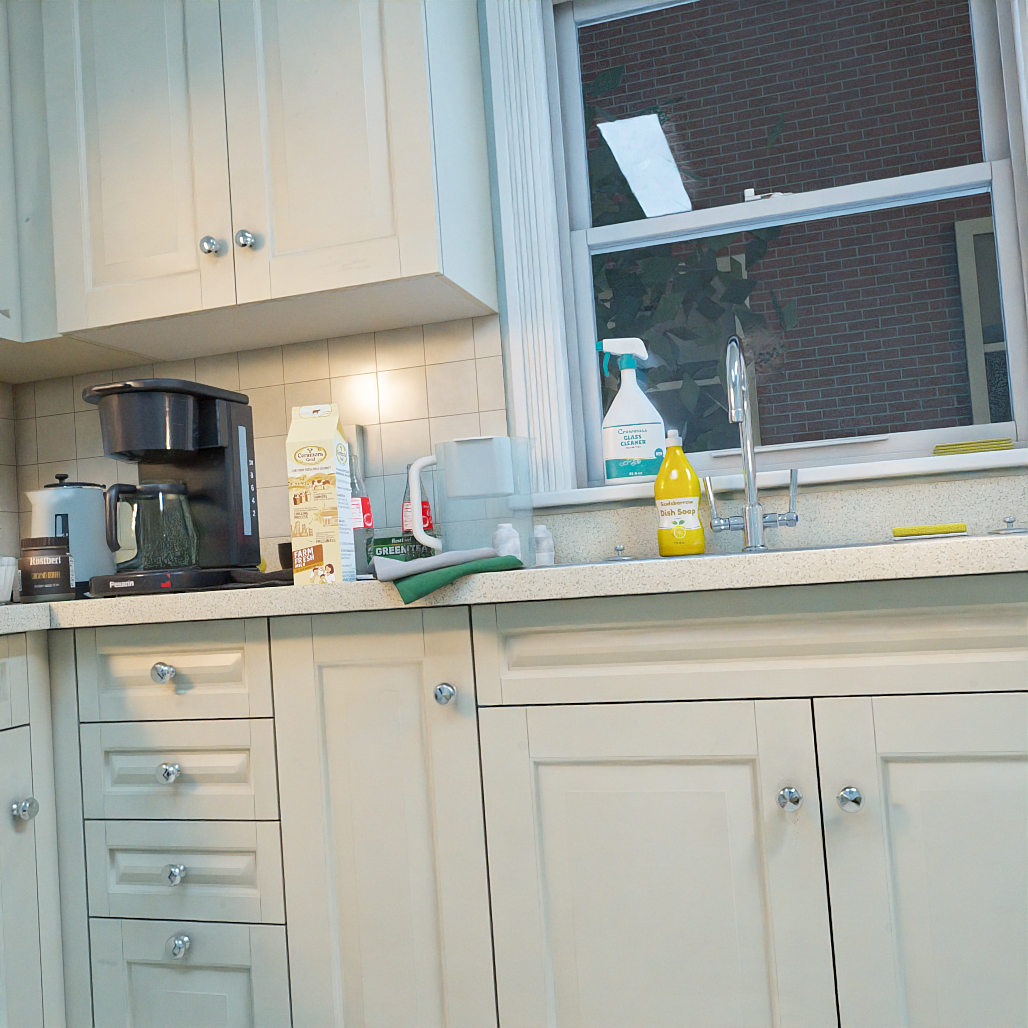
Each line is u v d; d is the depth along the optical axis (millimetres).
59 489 1901
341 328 2067
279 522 2165
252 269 1830
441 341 2067
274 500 2170
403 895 1446
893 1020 1251
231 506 1694
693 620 1336
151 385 1569
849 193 1908
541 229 2006
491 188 2053
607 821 1363
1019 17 1774
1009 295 1822
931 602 1251
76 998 1602
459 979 1417
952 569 1194
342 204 1782
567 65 2116
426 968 1436
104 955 1589
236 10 1855
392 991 1447
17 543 2348
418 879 1443
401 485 2084
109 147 1930
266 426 2180
